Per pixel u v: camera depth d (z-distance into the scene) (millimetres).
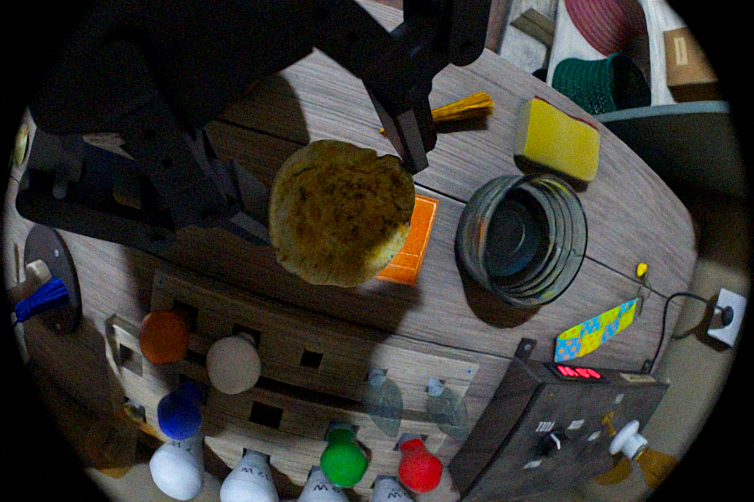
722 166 272
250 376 212
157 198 82
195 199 78
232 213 94
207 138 85
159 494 232
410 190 133
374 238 139
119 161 73
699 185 394
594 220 331
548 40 966
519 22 942
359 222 134
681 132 305
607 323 361
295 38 55
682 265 385
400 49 67
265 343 272
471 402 346
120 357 248
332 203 123
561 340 337
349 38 56
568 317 347
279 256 108
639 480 304
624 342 379
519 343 341
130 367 256
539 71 860
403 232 143
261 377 291
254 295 290
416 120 100
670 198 354
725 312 239
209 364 203
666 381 385
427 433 309
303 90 266
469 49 72
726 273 307
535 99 274
